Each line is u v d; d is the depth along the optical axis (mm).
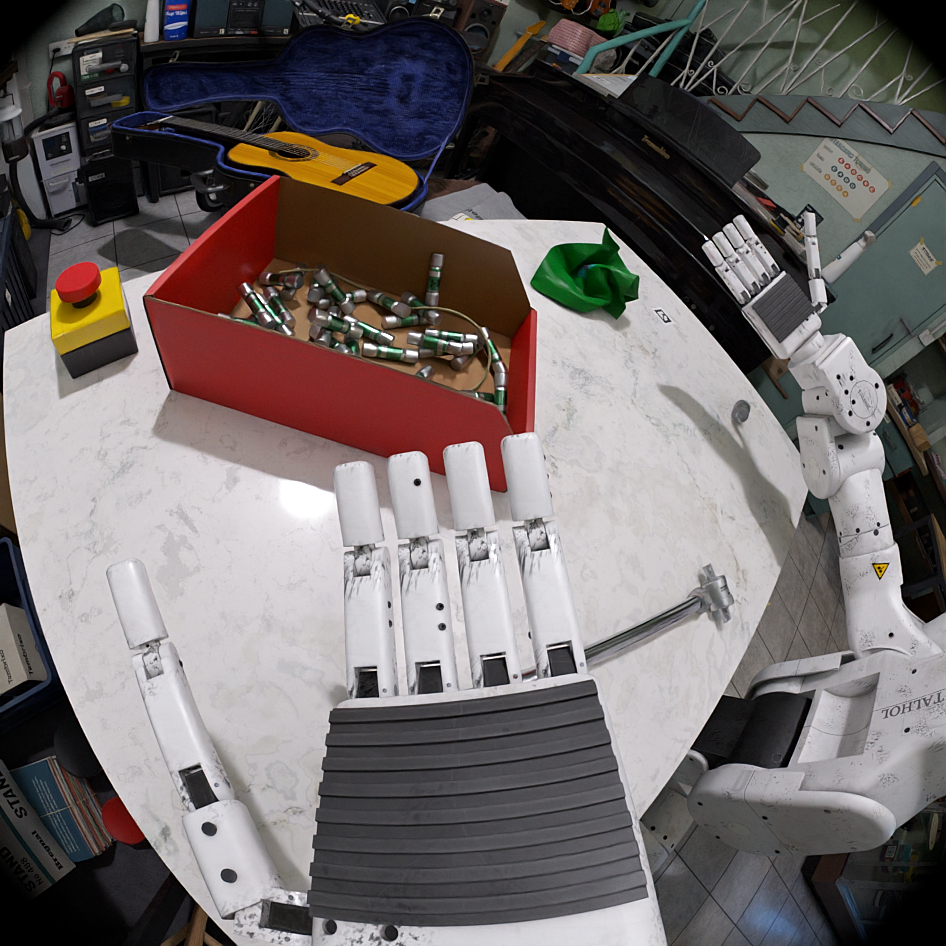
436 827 71
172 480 259
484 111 1210
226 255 284
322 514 294
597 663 316
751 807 272
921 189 941
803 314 375
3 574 514
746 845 293
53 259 985
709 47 1623
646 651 338
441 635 120
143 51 693
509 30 1727
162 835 149
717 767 364
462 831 69
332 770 83
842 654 340
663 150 1030
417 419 285
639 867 55
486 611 123
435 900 55
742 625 398
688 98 922
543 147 1131
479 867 61
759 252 381
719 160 949
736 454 548
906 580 2057
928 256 1070
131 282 314
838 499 386
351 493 138
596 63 1624
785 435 667
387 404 274
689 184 1032
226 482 275
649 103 1005
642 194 983
